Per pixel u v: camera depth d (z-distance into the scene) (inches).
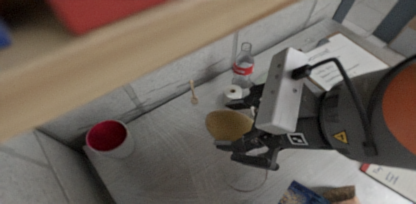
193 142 24.18
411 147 7.22
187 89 28.33
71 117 20.83
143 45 2.55
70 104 2.60
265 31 28.18
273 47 31.00
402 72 7.79
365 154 8.05
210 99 26.91
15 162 13.37
